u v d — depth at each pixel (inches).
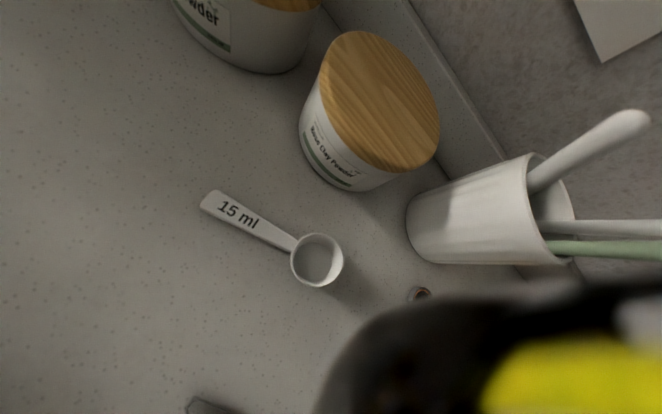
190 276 4.80
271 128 6.42
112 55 4.87
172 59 5.46
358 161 5.42
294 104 6.97
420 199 8.05
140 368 4.15
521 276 12.14
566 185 8.27
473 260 6.76
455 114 8.29
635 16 4.96
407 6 7.06
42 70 4.27
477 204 5.89
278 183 6.21
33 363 3.56
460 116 8.23
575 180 7.99
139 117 4.89
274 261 5.74
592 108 6.48
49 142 4.13
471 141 8.63
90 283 4.04
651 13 4.82
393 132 5.39
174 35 5.59
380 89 5.46
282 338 5.48
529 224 4.90
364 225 7.43
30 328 3.61
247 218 5.19
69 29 4.59
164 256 4.64
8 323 3.51
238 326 5.06
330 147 5.53
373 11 7.54
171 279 4.63
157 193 4.79
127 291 4.26
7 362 3.44
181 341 4.52
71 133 4.30
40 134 4.09
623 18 5.06
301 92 7.19
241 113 6.06
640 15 4.91
